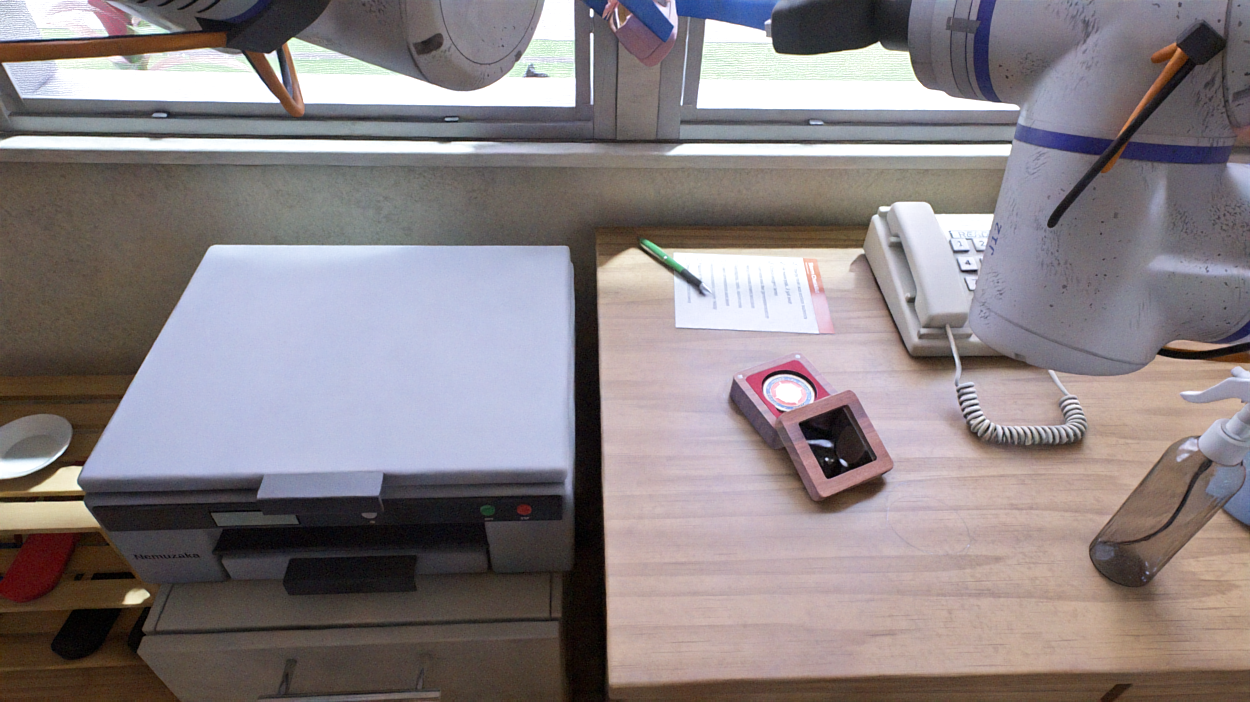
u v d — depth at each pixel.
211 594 0.772
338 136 0.934
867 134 0.966
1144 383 0.834
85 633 1.238
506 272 0.882
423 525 0.765
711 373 0.822
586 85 0.912
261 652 0.746
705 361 0.835
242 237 1.022
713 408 0.786
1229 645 0.623
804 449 0.708
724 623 0.620
